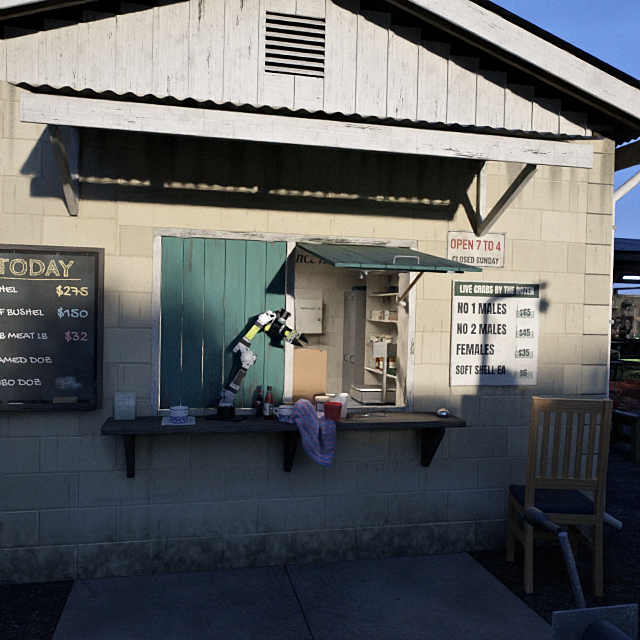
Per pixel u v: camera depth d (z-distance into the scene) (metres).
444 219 3.878
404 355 3.906
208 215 3.555
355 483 3.802
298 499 3.721
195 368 3.575
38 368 3.364
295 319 8.226
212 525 3.612
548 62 3.687
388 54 3.776
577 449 3.388
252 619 3.058
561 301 4.078
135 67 3.464
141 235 3.479
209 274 3.578
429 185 3.850
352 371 7.997
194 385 3.576
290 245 3.668
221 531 3.624
